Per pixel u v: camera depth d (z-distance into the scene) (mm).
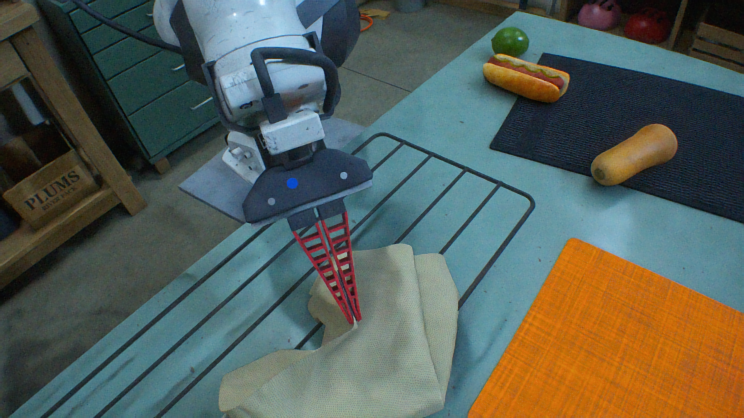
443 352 355
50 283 1556
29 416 433
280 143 252
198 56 348
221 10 293
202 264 562
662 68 743
